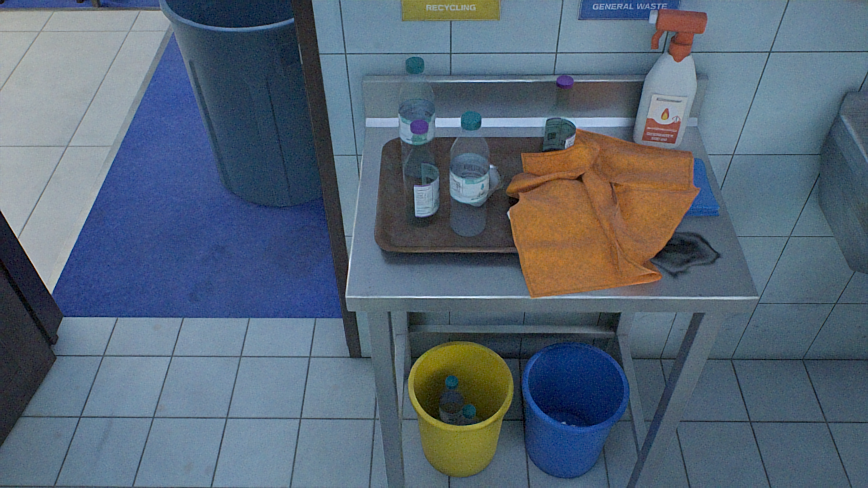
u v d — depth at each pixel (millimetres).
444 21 1388
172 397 2090
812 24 1380
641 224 1305
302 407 2064
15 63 3237
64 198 2651
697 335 1315
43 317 2153
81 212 2598
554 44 1419
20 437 2013
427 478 1916
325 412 2050
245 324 2260
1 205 2631
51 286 2371
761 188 1674
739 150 1597
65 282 2382
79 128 2922
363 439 1993
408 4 1360
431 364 1860
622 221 1300
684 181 1346
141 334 2240
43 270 2421
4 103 3041
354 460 1953
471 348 1850
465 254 1272
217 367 2156
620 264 1213
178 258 2445
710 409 2038
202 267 2416
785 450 1953
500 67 1458
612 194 1345
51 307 2219
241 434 2009
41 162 2786
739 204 1710
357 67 1463
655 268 1224
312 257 2438
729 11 1364
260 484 1912
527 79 1443
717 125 1550
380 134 1496
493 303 1219
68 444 1997
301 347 2199
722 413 2029
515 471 1925
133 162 2776
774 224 1755
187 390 2105
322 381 2118
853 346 2095
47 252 2475
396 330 1951
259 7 2574
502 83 1446
